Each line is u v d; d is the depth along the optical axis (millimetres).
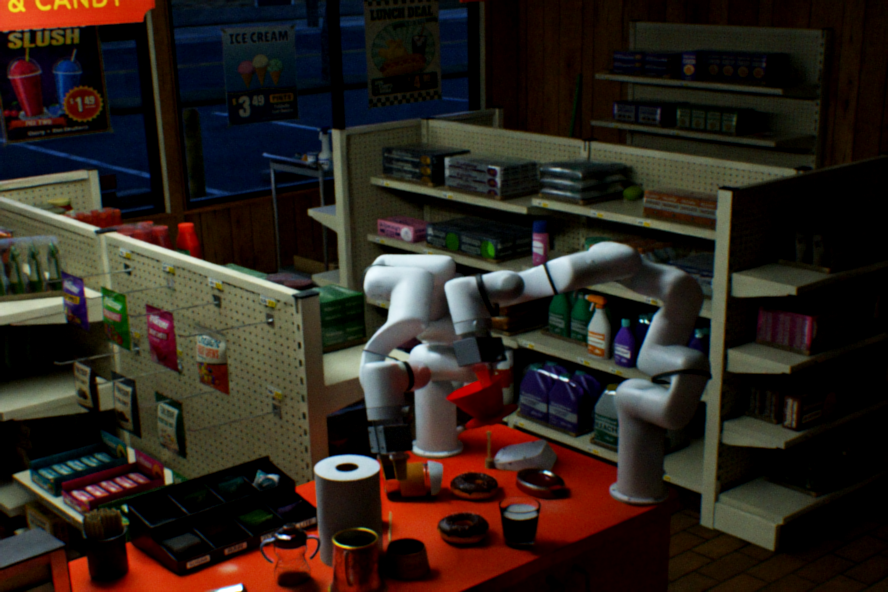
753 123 6697
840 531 4237
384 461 2549
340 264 5512
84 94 6439
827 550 4110
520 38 8132
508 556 2540
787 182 4060
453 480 2826
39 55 6240
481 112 5770
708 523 4280
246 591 2282
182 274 3224
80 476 3394
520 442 3108
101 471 3378
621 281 2762
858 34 6378
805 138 6597
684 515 4378
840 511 4351
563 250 5104
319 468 2490
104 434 3551
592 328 4601
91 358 3441
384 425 2498
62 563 2393
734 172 4387
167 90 6649
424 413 3005
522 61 8170
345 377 3005
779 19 6693
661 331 2686
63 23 3747
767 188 3999
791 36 6609
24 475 3512
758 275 3937
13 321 3415
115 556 2471
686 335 2691
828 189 4223
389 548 2498
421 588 2423
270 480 2720
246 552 2581
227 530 2599
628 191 4621
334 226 5512
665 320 2685
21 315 3425
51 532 3396
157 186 6805
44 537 2419
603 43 7629
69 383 3674
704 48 7093
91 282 3642
